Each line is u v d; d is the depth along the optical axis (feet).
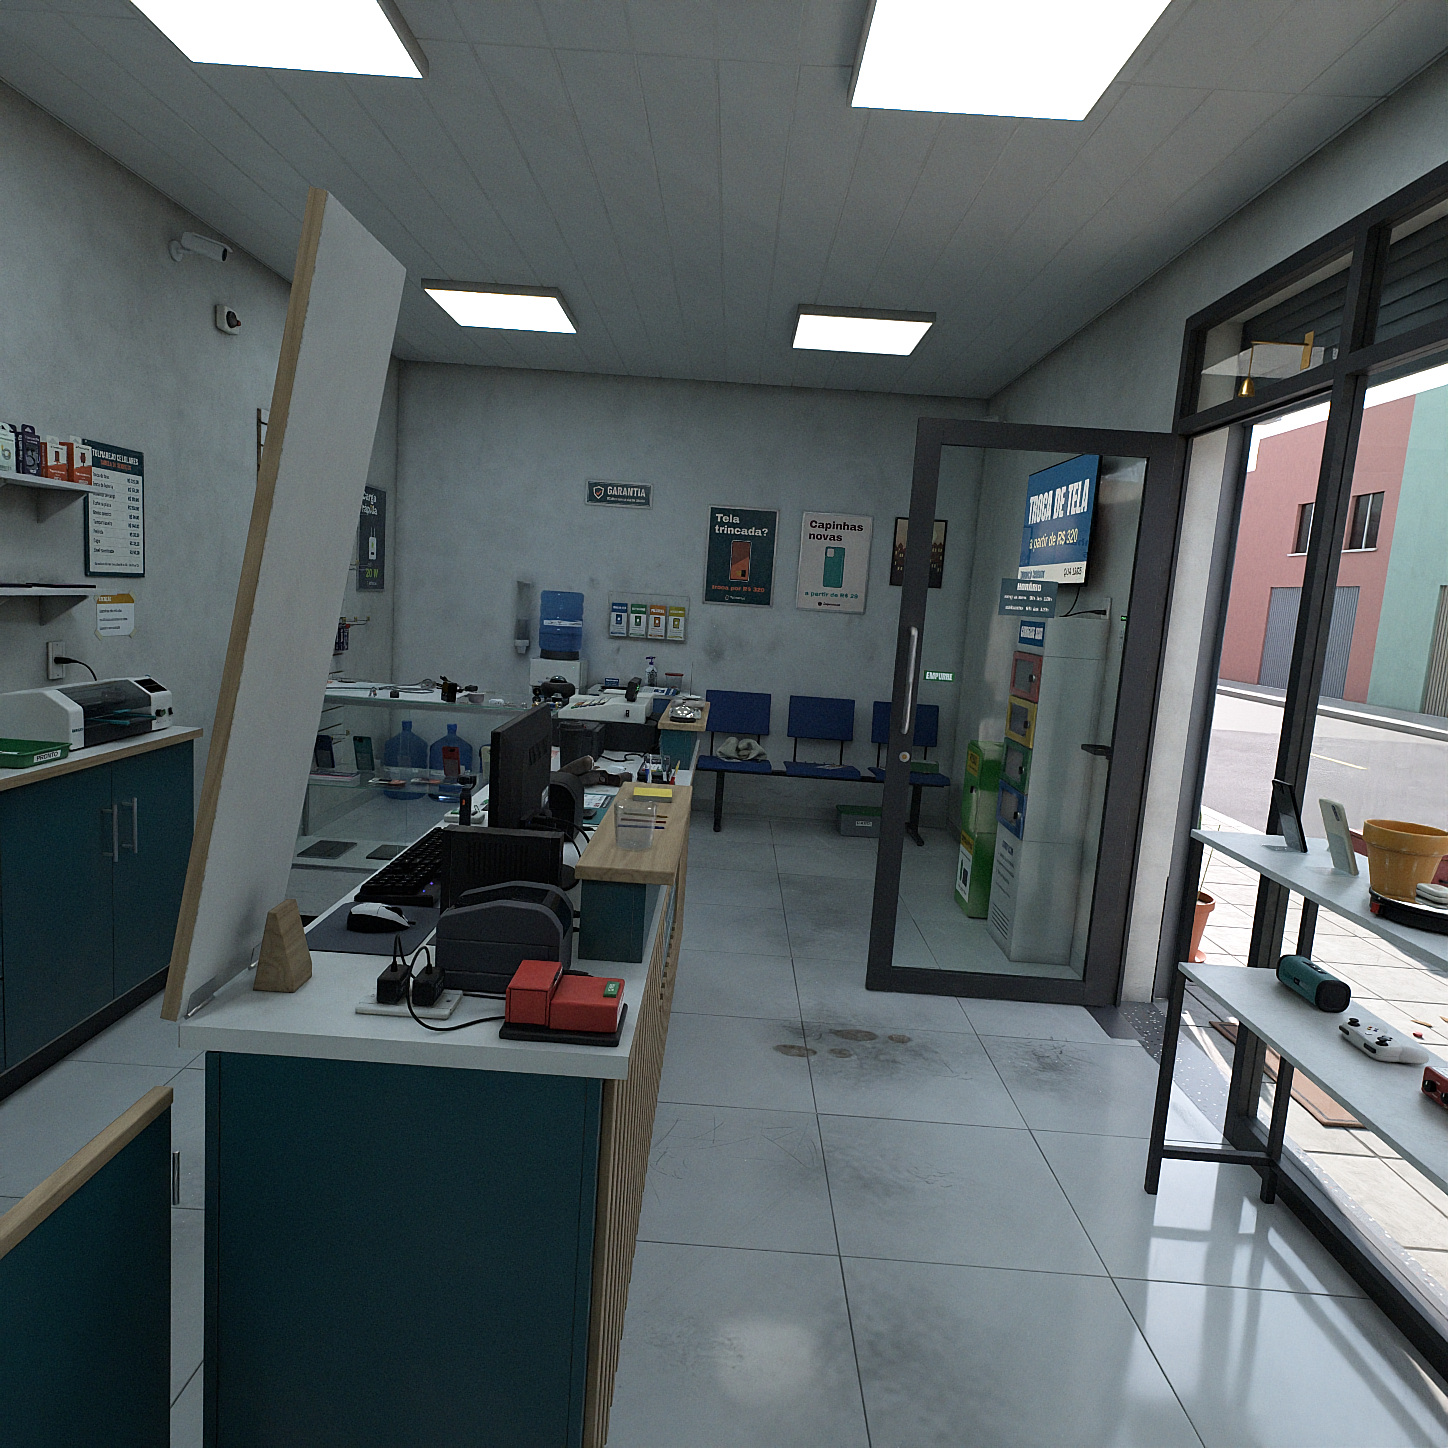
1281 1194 8.328
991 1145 8.846
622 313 15.646
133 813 9.600
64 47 8.602
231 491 13.936
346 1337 4.118
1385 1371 6.490
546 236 12.388
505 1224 4.039
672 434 20.353
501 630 20.951
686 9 7.365
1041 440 11.229
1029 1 6.753
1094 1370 6.304
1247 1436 5.890
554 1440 4.164
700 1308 6.597
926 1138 8.886
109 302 11.046
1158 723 11.928
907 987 12.113
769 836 19.552
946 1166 8.464
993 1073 10.210
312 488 3.967
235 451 13.972
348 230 3.742
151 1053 9.462
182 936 3.897
